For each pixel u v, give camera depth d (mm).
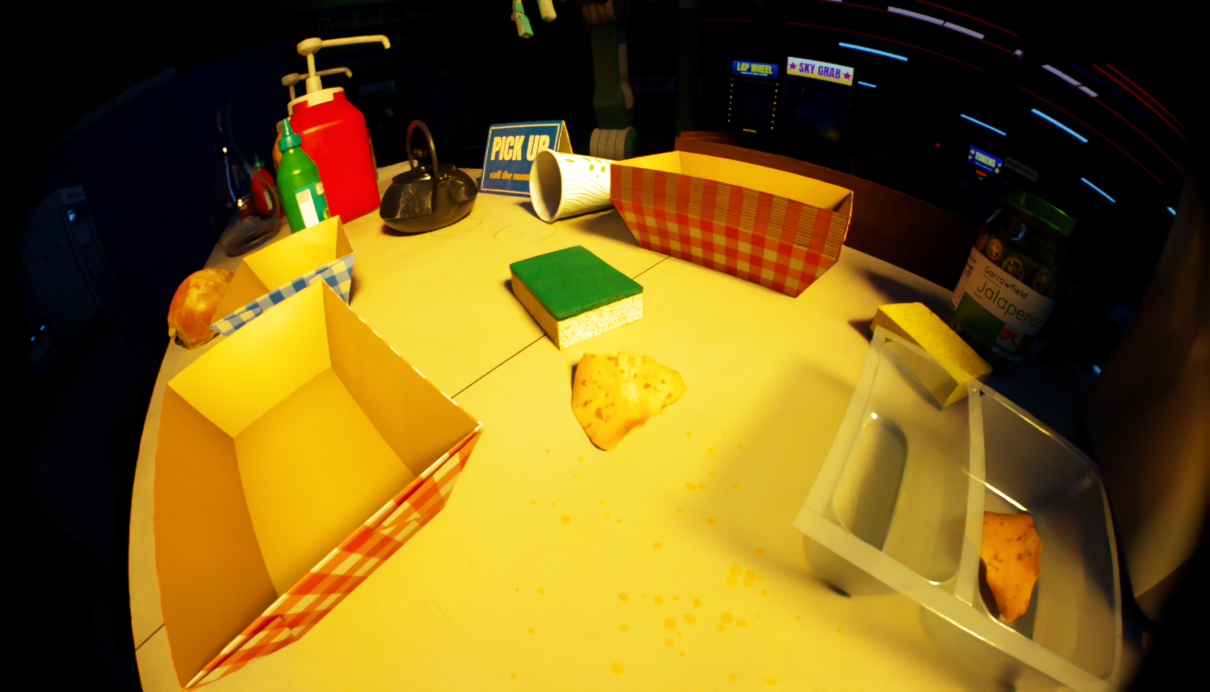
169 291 1569
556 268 224
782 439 148
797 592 94
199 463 88
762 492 127
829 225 188
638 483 133
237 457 120
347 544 64
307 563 90
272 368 152
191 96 1066
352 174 418
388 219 331
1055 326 2083
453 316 224
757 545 110
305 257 291
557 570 105
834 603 89
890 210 383
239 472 113
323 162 370
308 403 156
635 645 85
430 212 333
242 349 136
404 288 259
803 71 2625
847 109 2598
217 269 214
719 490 129
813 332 213
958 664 55
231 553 71
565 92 6695
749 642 83
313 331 173
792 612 89
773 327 216
